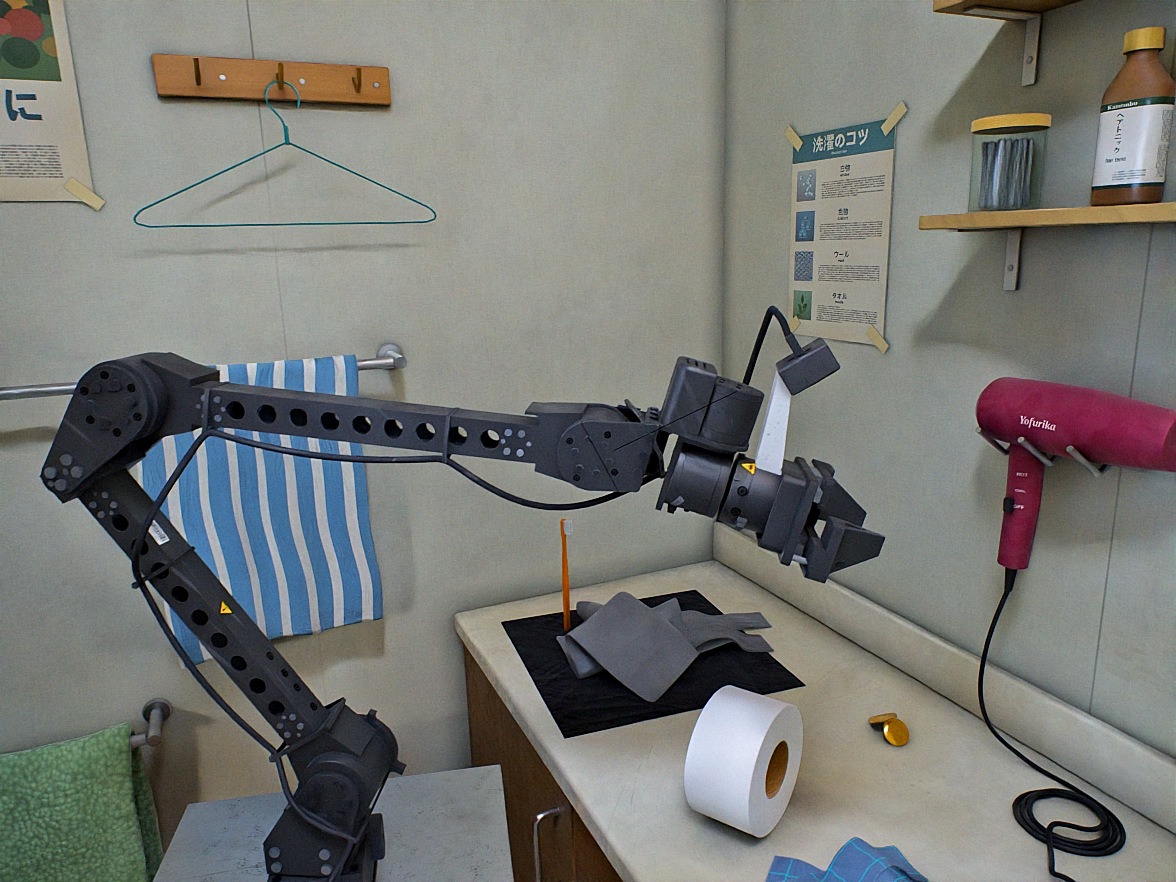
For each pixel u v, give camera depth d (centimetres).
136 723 122.4
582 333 139.4
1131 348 83.6
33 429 109.4
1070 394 82.0
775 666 119.0
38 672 115.6
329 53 114.9
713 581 149.4
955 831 85.3
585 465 65.9
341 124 117.4
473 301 130.5
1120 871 79.4
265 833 92.6
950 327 103.8
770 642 126.3
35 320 107.1
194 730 126.1
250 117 112.5
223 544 112.9
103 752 111.8
